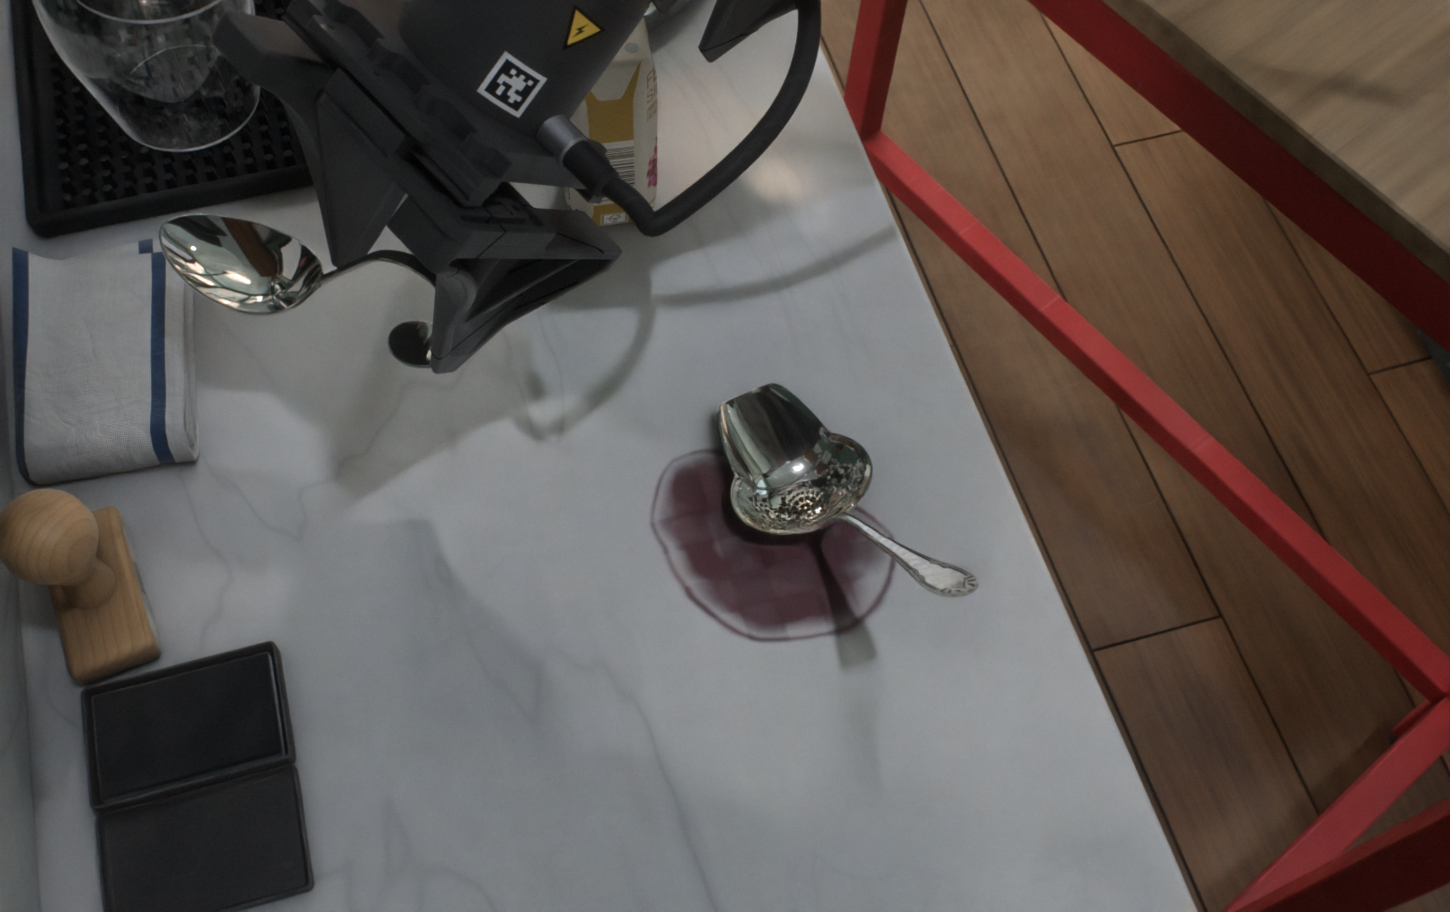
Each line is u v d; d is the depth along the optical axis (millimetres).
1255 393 1650
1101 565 1540
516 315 492
